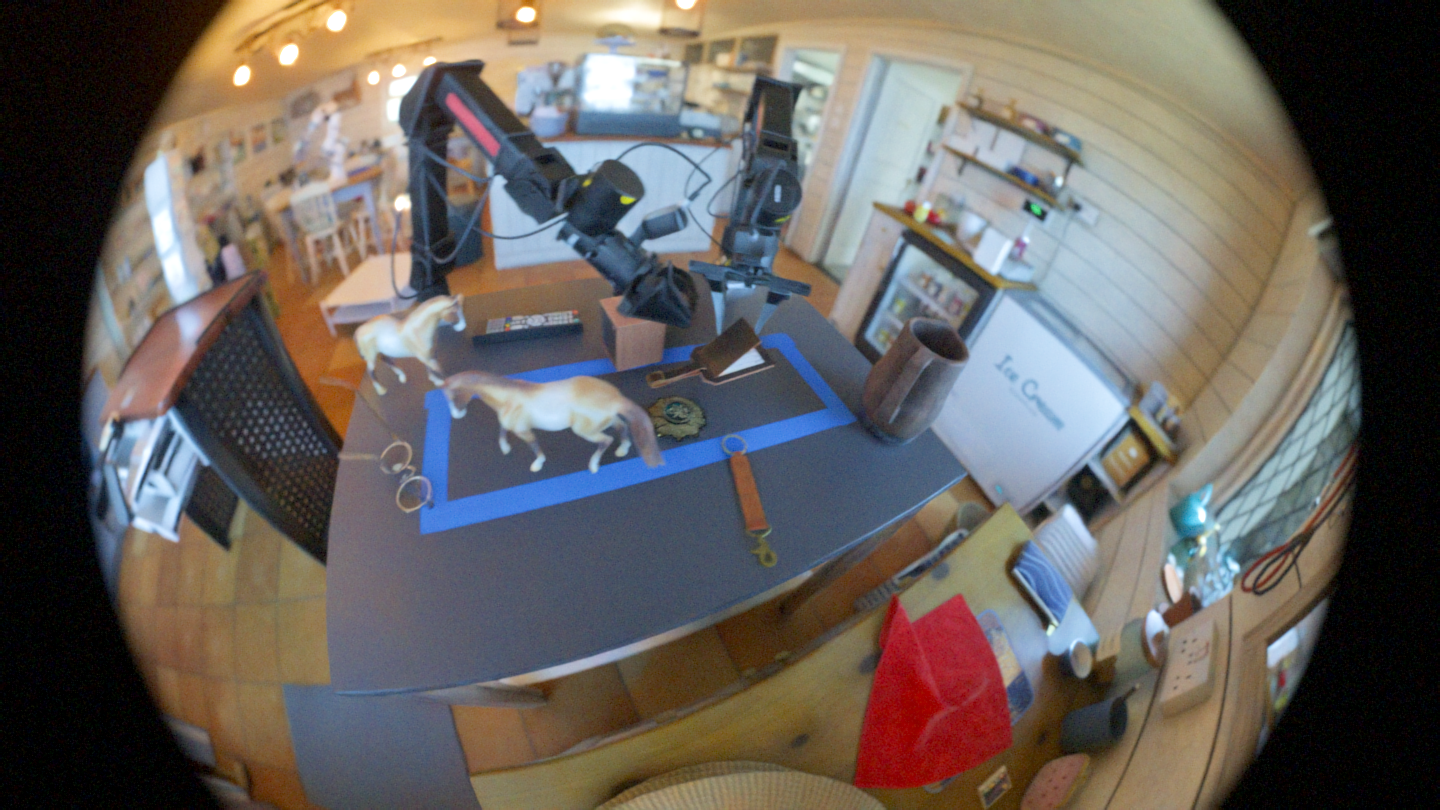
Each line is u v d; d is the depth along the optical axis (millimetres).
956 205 1804
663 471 450
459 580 302
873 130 2390
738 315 732
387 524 313
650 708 855
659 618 329
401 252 2350
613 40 1542
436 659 241
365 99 2507
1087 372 1061
